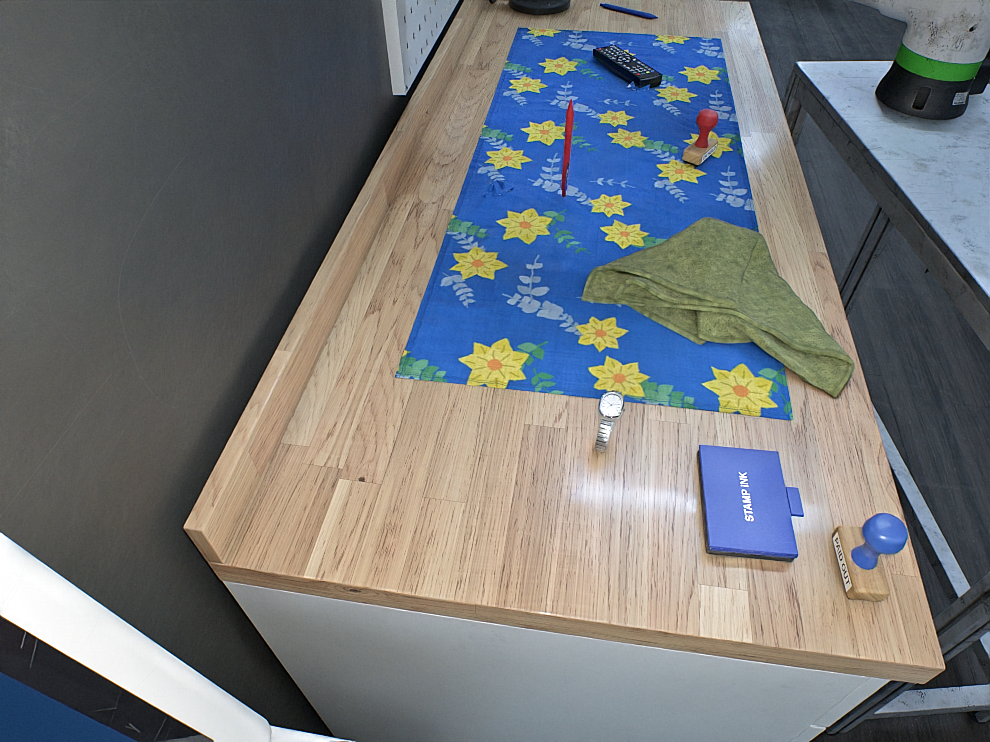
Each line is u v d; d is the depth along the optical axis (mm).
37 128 367
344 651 699
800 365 720
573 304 804
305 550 587
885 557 577
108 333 446
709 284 768
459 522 605
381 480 637
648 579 566
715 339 750
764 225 914
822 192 2587
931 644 524
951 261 891
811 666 543
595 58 1278
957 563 1378
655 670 602
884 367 1950
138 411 487
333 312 775
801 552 581
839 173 2682
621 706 691
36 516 398
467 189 977
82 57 394
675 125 1106
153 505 518
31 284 376
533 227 912
